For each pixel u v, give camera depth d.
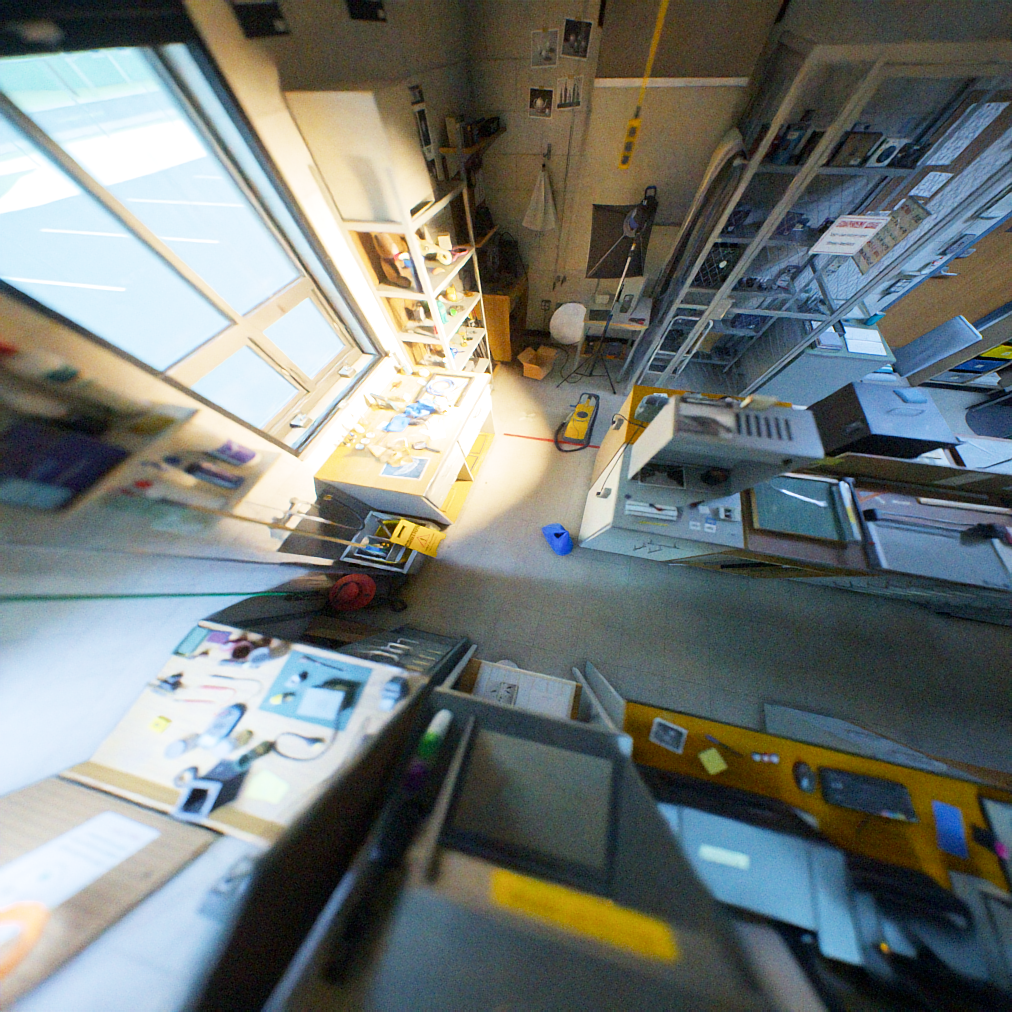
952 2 1.335
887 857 0.901
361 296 1.475
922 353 2.300
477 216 2.210
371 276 1.487
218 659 1.088
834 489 1.366
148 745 0.963
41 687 0.810
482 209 2.226
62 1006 0.493
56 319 0.672
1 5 0.524
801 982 0.653
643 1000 0.376
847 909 0.734
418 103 1.460
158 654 1.065
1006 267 2.195
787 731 1.502
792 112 1.697
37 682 0.801
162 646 1.070
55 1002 0.496
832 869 0.768
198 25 0.741
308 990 0.565
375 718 0.988
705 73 1.527
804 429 1.038
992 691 1.683
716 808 0.853
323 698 0.971
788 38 1.369
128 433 0.753
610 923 0.432
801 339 2.098
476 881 0.454
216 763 0.921
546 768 0.915
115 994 0.516
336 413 1.554
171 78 0.823
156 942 0.588
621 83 1.604
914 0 1.347
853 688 1.703
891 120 1.659
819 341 2.155
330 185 1.139
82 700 0.901
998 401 2.627
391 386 1.859
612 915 0.444
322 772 0.921
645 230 1.930
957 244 2.069
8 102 0.628
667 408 1.175
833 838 0.923
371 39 1.156
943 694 1.680
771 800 0.951
